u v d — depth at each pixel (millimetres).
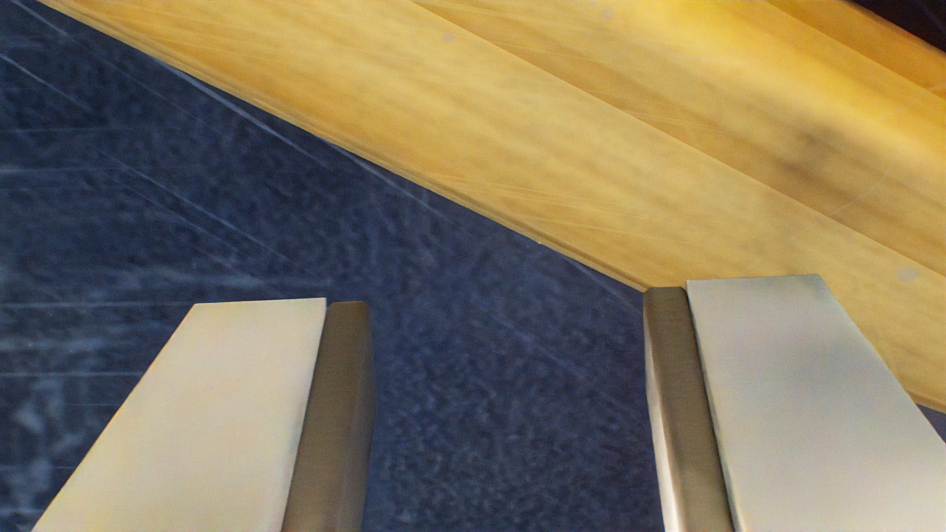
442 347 293
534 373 296
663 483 101
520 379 297
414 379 298
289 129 266
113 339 296
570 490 314
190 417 99
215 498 90
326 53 199
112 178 274
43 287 289
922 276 216
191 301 289
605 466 310
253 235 280
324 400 102
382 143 207
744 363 102
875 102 204
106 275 287
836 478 89
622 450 307
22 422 310
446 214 275
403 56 199
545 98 201
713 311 109
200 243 281
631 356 292
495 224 275
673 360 104
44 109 266
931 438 92
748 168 206
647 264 217
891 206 209
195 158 270
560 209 212
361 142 207
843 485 88
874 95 204
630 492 314
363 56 199
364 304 113
